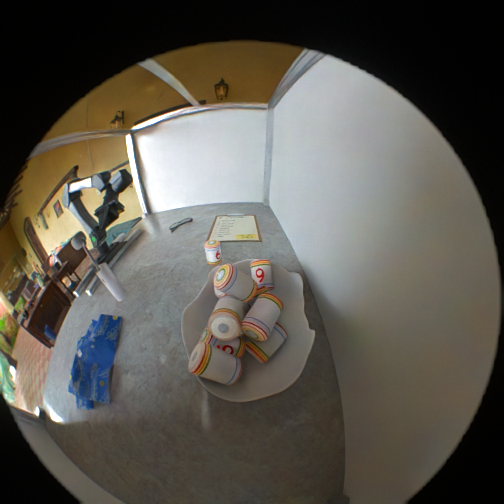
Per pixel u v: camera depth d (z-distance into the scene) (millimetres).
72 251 1786
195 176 744
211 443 177
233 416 213
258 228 621
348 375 211
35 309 472
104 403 184
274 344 241
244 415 214
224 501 90
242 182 806
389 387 111
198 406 221
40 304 564
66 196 183
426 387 52
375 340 159
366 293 184
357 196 161
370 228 154
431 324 65
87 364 218
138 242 606
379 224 134
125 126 599
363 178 130
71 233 1747
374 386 141
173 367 265
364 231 170
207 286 306
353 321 217
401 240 102
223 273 237
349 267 224
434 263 58
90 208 1535
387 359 128
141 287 405
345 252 231
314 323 330
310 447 164
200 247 530
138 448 142
